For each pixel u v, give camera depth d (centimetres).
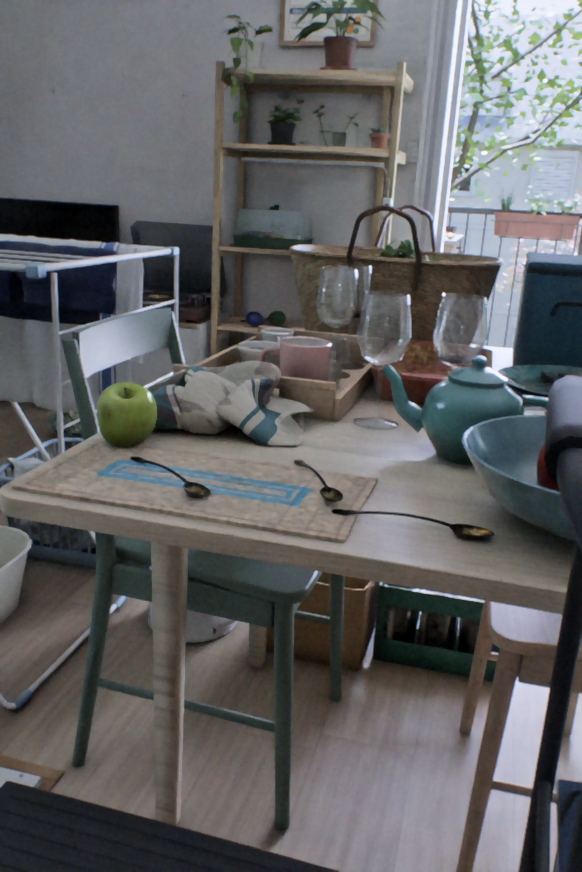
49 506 81.1
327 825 137.1
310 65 339.1
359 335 159.6
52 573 219.2
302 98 343.8
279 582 126.3
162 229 378.8
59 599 205.8
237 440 104.4
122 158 374.3
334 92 335.7
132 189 377.3
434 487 91.1
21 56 373.9
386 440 107.9
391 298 154.3
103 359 136.4
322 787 145.7
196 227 373.8
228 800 141.5
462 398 96.0
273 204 360.5
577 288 144.2
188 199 371.0
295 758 152.7
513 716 168.6
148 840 73.8
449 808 142.4
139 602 206.3
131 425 95.6
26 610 199.9
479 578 70.2
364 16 305.8
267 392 113.7
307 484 88.9
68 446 324.0
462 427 95.6
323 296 159.5
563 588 68.8
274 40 340.3
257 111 350.7
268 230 364.6
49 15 364.6
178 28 350.1
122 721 160.7
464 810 142.2
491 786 121.6
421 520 81.6
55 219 377.0
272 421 108.7
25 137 385.0
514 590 69.6
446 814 141.0
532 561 73.7
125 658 181.8
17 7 367.7
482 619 153.5
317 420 115.6
